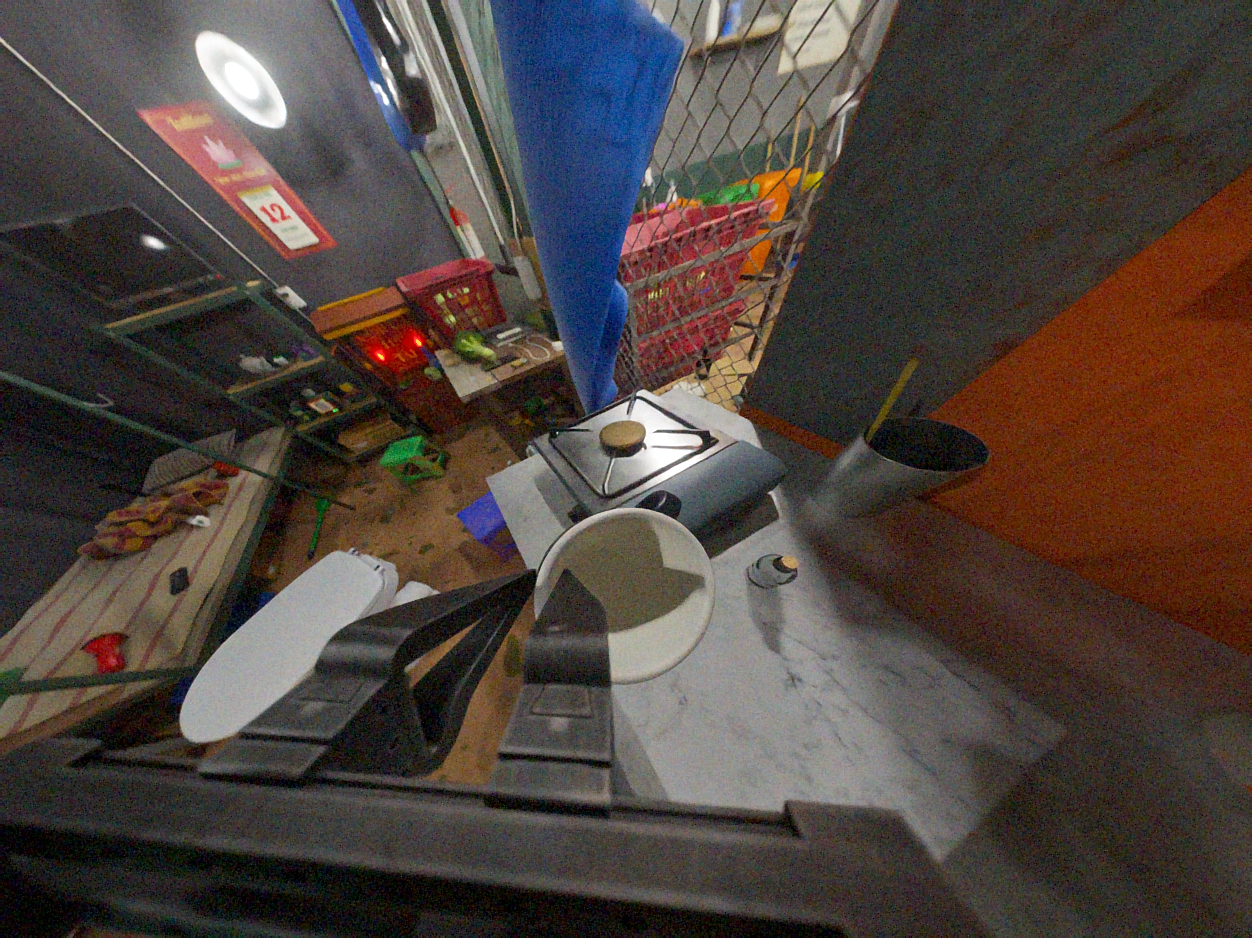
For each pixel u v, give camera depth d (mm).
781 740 247
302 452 2029
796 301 370
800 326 385
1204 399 197
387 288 1565
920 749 228
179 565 1042
